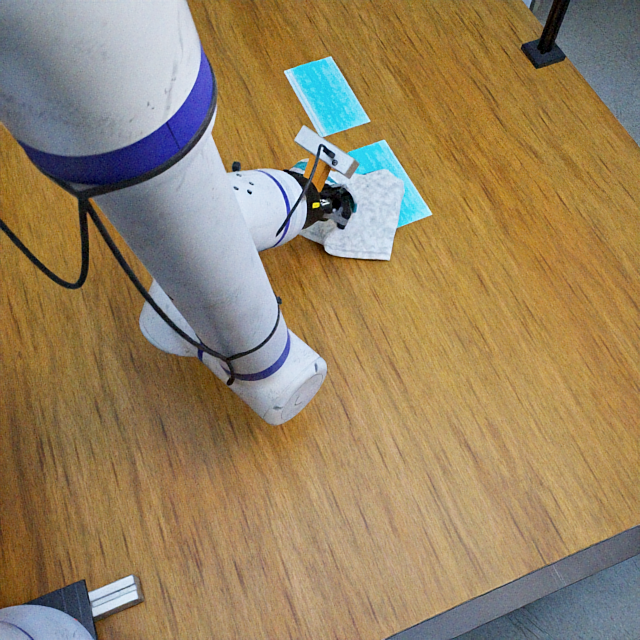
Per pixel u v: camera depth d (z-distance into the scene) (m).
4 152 1.164
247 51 1.278
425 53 1.275
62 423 0.941
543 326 1.010
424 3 1.338
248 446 0.925
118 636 0.818
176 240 0.445
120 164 0.344
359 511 0.885
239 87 1.235
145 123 0.328
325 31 1.302
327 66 1.258
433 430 0.936
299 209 0.838
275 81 1.242
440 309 1.023
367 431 0.935
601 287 1.041
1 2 0.252
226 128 1.190
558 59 1.253
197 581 0.846
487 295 1.035
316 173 0.902
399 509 0.886
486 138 1.179
